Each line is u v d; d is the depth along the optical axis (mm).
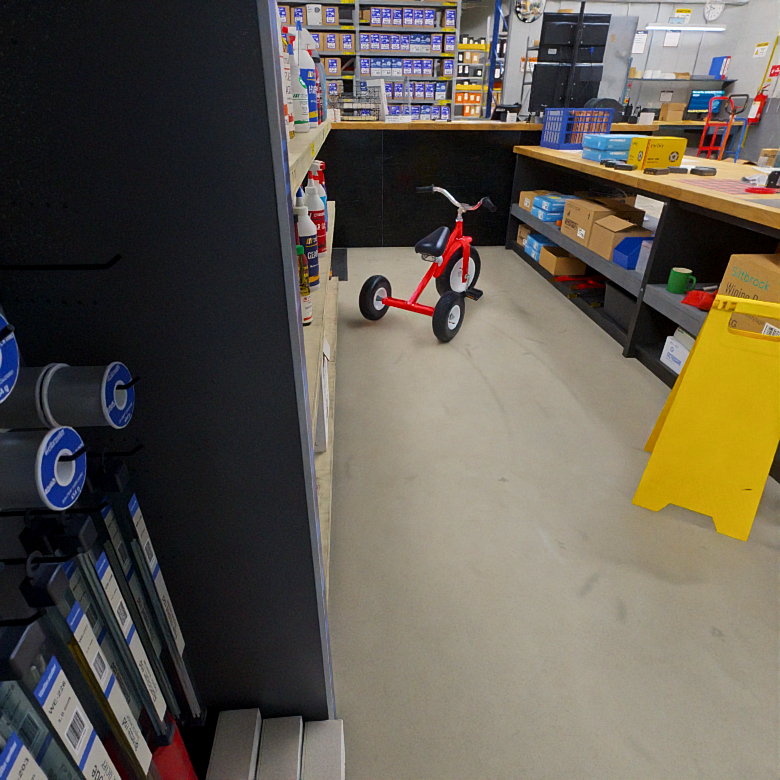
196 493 589
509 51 7494
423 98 5919
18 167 403
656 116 7838
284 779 751
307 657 772
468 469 1690
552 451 1781
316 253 1404
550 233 3309
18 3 352
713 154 7879
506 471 1682
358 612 1212
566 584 1288
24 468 326
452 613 1212
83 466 378
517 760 941
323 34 5527
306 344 1129
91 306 466
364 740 969
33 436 341
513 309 3013
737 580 1303
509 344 2573
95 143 399
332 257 3965
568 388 2178
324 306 1339
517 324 2808
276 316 485
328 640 829
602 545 1403
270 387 525
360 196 4054
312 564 667
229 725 785
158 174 414
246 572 665
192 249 447
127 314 472
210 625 715
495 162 4002
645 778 918
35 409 412
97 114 389
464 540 1415
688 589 1277
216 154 410
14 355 305
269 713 845
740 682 1072
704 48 7671
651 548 1395
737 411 1362
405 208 4129
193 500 595
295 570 670
